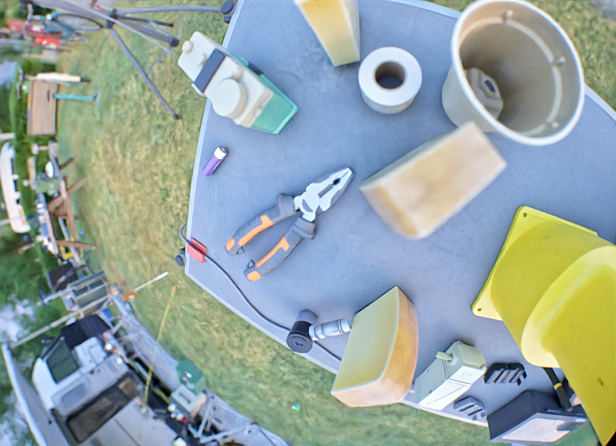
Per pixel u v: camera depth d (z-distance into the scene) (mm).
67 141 2679
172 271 1505
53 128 3183
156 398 2911
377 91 142
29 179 3117
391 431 992
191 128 1054
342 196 205
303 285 251
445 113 147
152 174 1312
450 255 171
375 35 151
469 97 79
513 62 85
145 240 1606
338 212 210
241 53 210
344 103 182
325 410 1206
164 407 2818
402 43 144
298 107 201
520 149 122
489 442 664
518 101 98
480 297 159
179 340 1858
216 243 299
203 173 258
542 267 92
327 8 85
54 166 1980
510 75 96
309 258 238
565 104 56
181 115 1069
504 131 74
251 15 192
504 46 81
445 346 189
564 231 92
